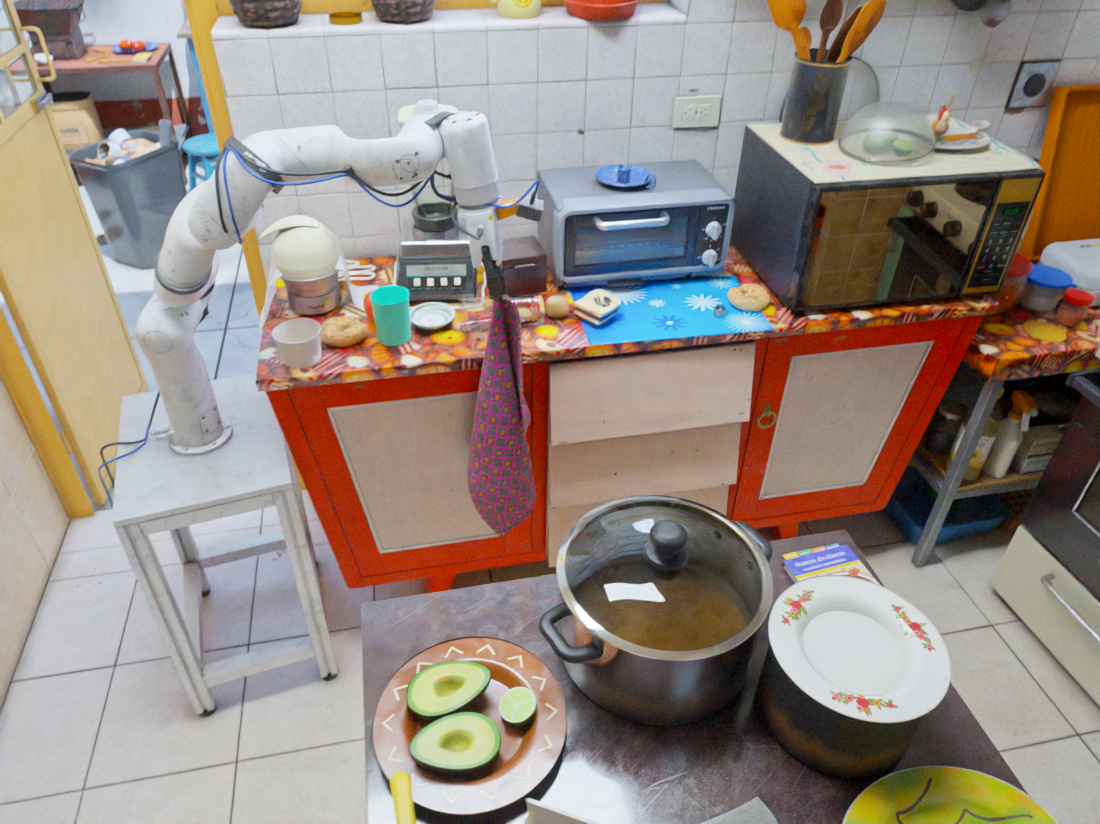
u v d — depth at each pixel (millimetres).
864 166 1619
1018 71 1986
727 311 1726
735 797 866
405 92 1722
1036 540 2003
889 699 822
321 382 1534
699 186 1762
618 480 1825
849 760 860
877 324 1734
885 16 1840
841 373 1828
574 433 1706
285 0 1580
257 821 1683
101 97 4512
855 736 834
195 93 4598
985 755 908
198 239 1304
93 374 2431
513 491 1674
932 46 1905
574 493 1815
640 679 882
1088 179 2151
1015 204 1639
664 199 1694
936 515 2145
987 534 2371
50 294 2197
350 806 1711
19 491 2088
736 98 1882
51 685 1933
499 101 1774
